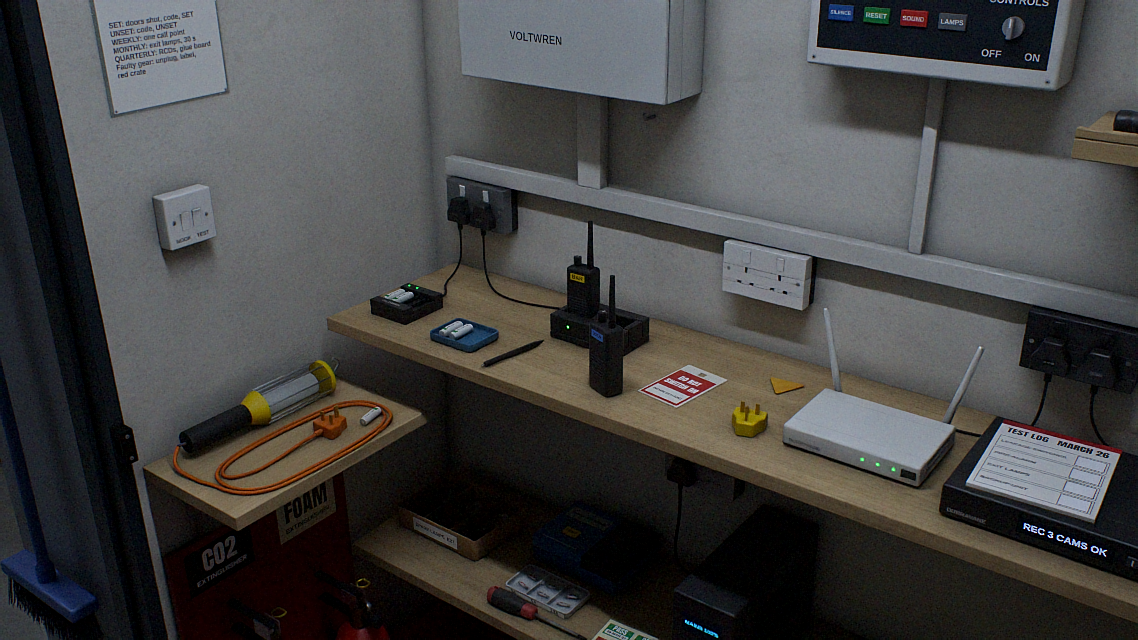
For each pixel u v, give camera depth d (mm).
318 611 2180
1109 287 1442
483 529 2137
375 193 2052
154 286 1711
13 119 1534
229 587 1970
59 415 1910
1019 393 1569
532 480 2293
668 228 1854
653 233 1878
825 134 1619
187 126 1690
